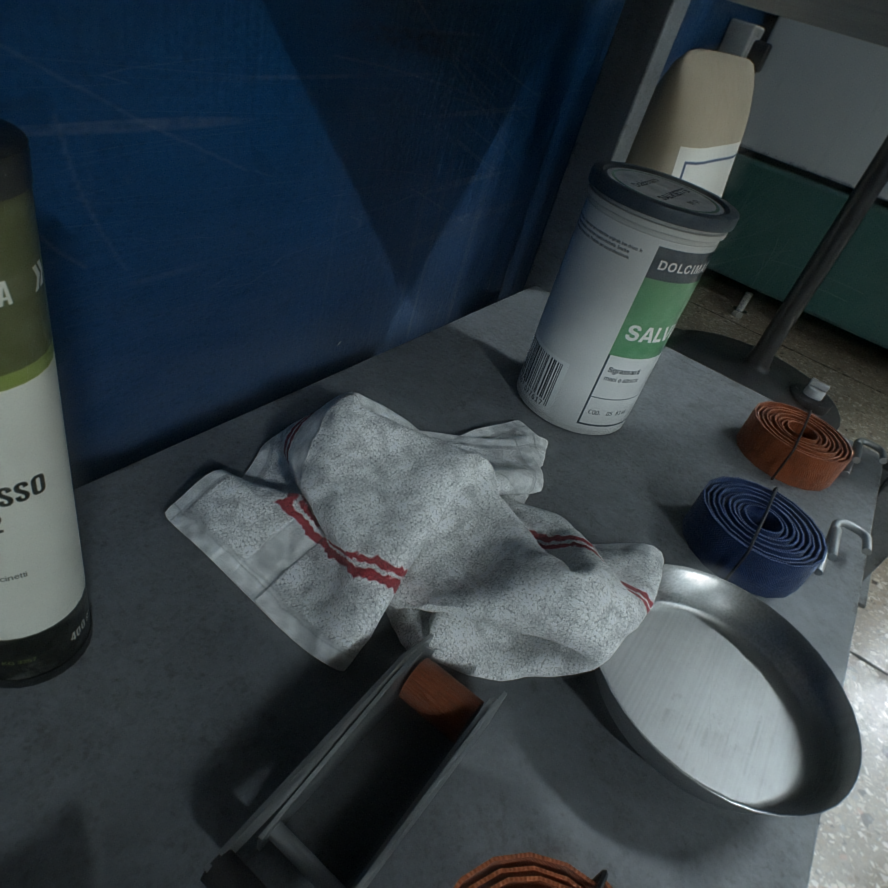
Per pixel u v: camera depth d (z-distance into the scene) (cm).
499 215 78.3
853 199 93.7
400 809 29.5
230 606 35.5
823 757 34.6
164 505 39.9
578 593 32.5
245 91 41.2
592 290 50.6
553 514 41.8
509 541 37.4
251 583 36.3
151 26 34.5
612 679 36.2
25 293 19.8
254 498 38.7
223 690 31.7
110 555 36.2
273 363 58.3
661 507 52.3
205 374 52.0
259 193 46.6
